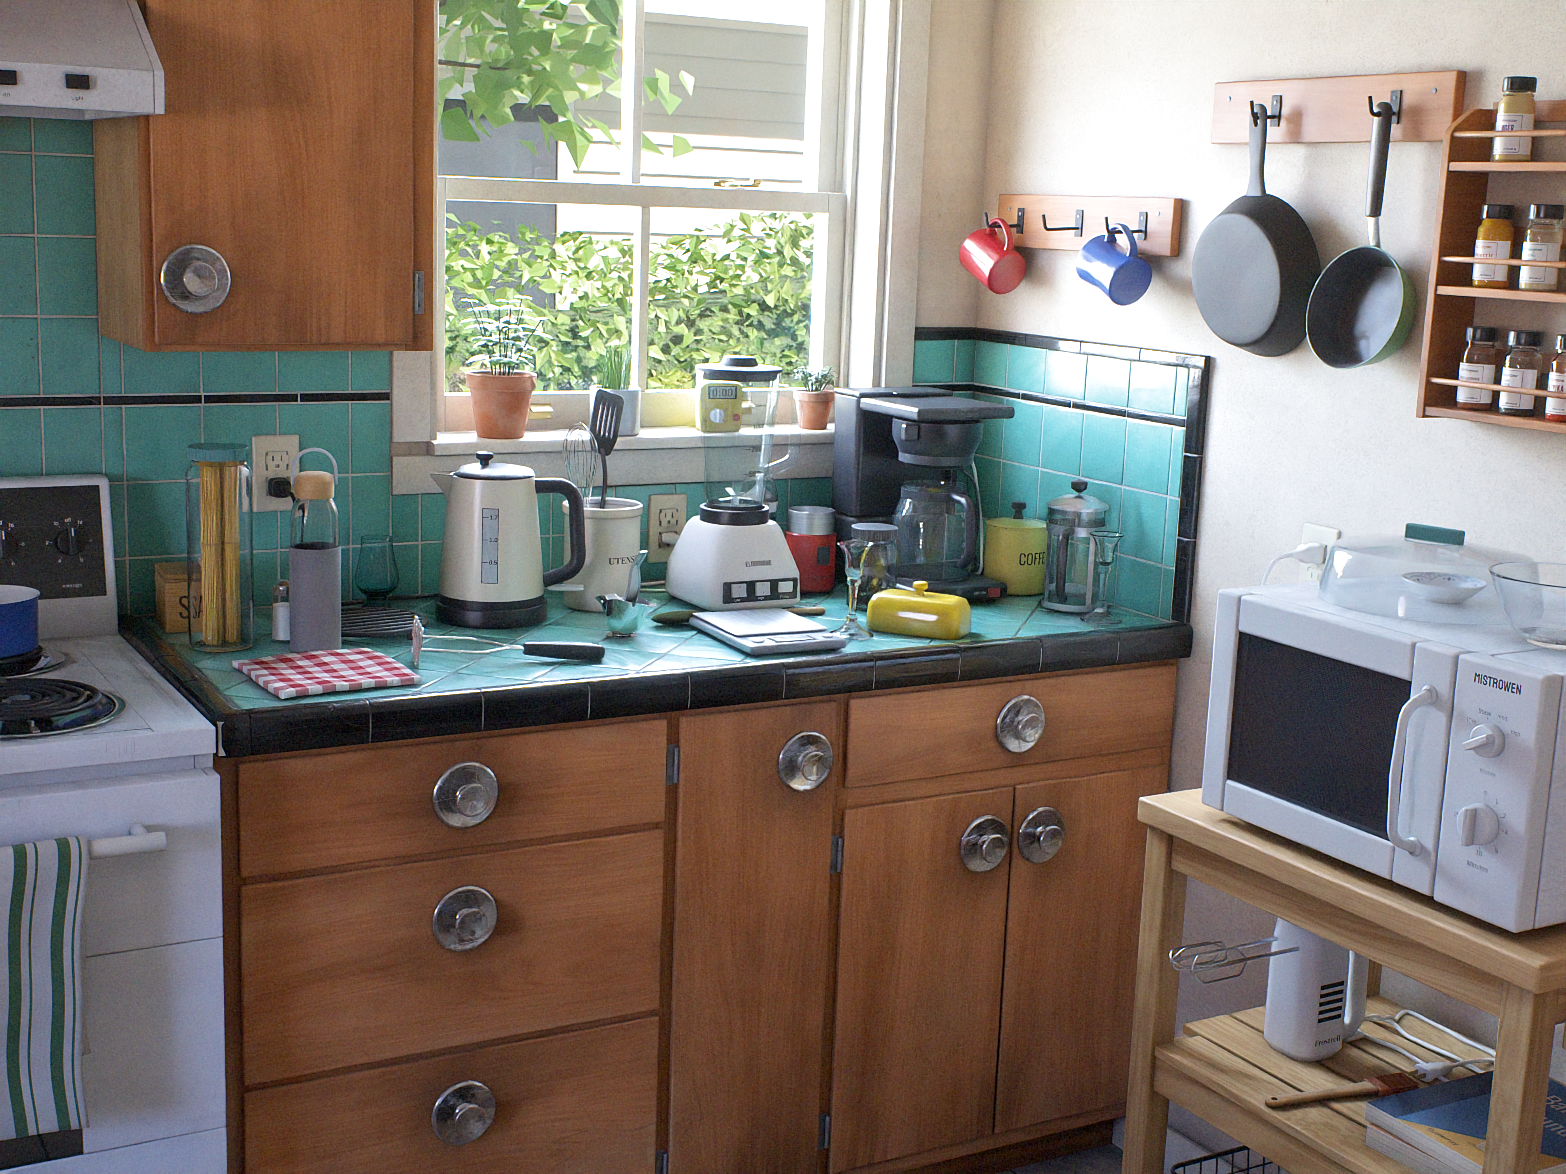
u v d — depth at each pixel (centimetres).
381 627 279.7
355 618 283.7
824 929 284.6
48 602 272.1
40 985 217.3
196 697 242.2
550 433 320.0
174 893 229.4
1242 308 284.1
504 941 259.0
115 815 224.3
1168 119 304.9
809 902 282.4
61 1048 219.5
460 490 287.1
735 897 275.9
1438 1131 220.5
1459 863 207.6
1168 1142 318.3
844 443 327.5
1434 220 261.0
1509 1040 201.9
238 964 242.4
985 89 344.2
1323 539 281.3
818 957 285.0
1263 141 280.2
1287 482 287.6
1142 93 309.8
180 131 248.7
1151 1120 254.3
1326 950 245.8
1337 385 277.8
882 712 282.6
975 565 345.0
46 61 226.8
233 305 255.9
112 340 278.2
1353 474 276.3
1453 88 254.6
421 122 264.9
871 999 291.3
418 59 263.1
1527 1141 202.7
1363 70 270.0
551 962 263.1
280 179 256.0
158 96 233.4
